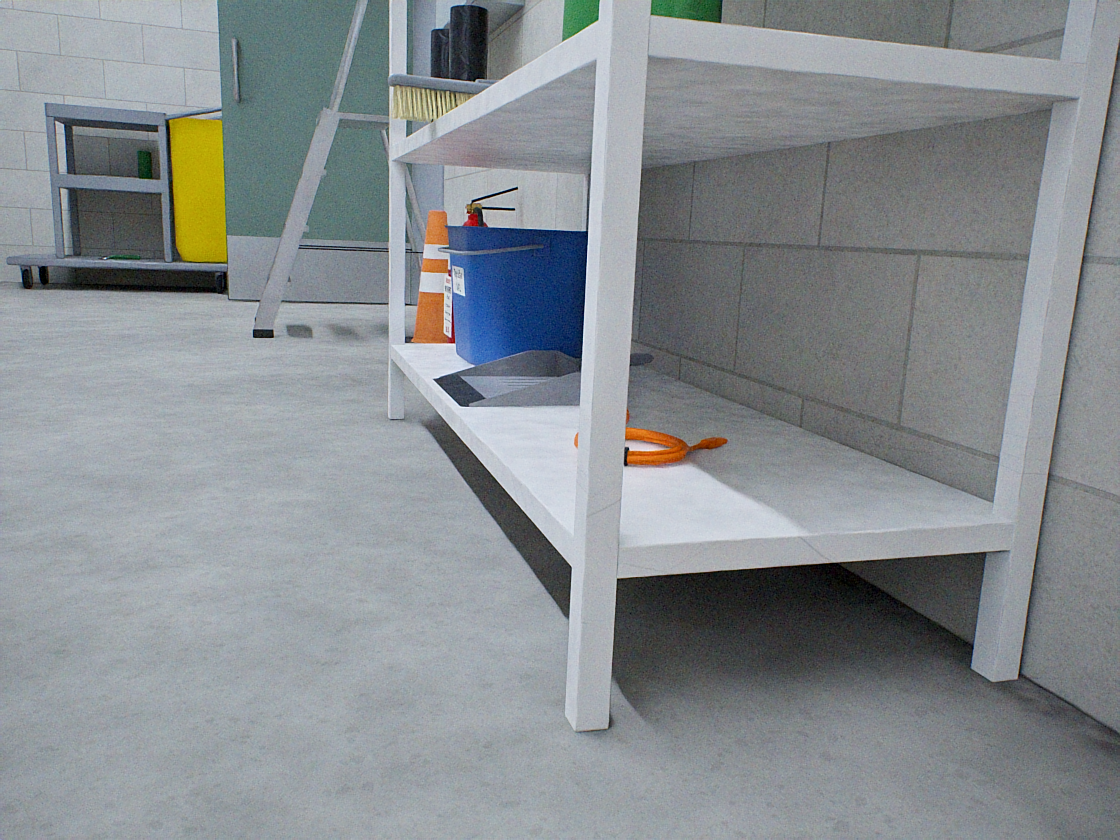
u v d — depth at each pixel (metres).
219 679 0.820
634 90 0.660
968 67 0.738
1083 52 0.772
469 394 1.350
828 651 0.928
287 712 0.769
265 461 1.561
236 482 1.430
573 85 0.802
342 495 1.385
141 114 4.604
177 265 4.780
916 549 0.821
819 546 0.790
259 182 4.450
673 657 0.898
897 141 1.055
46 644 0.874
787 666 0.891
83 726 0.738
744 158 1.393
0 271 5.027
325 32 4.389
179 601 0.981
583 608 0.733
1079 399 0.825
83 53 4.937
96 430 1.731
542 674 0.852
